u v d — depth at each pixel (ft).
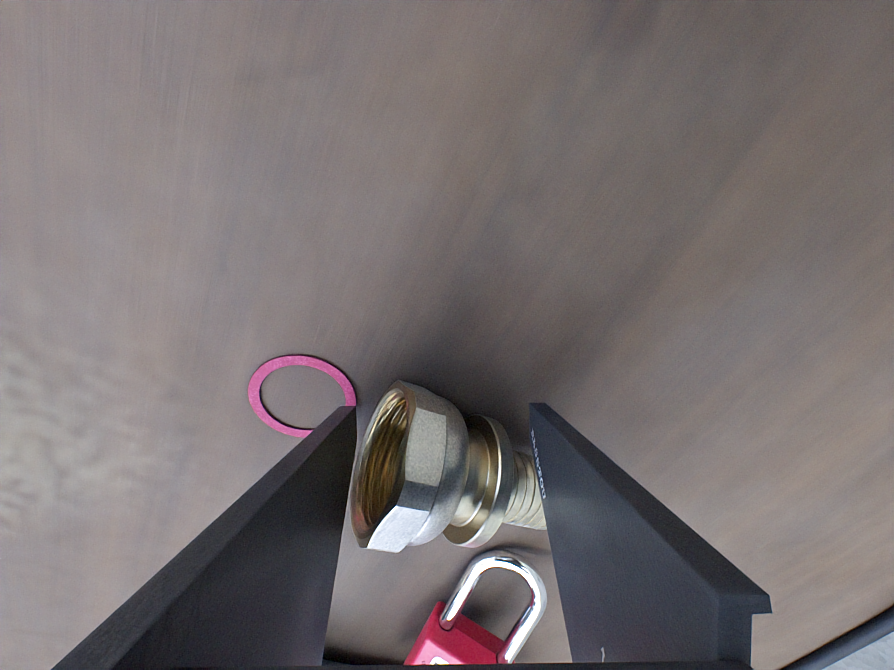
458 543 0.314
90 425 0.363
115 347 0.323
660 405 0.392
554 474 0.272
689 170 0.279
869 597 0.632
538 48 0.238
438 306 0.322
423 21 0.228
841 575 0.590
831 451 0.443
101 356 0.327
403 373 0.354
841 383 0.392
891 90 0.260
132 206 0.269
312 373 0.348
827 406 0.407
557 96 0.251
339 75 0.239
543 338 0.344
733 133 0.268
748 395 0.392
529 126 0.259
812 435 0.428
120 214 0.271
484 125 0.257
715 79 0.251
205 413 0.364
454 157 0.266
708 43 0.241
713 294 0.331
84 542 0.447
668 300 0.332
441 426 0.283
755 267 0.321
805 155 0.278
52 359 0.326
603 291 0.324
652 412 0.396
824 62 0.250
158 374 0.339
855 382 0.392
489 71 0.242
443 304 0.321
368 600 0.547
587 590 0.212
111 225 0.275
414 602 0.557
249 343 0.329
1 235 0.274
